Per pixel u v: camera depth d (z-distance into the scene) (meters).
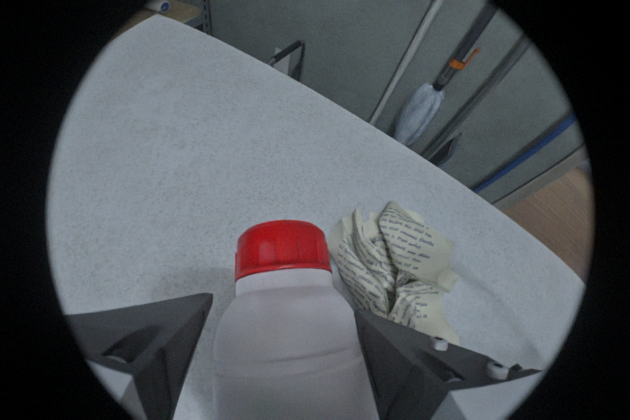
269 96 0.299
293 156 0.268
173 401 0.060
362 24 0.703
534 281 0.274
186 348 0.070
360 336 0.101
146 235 0.199
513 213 1.515
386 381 0.074
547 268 0.289
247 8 0.829
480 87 0.672
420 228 0.216
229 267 0.205
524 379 0.052
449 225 0.278
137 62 0.280
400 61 0.739
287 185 0.251
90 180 0.206
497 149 0.789
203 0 0.808
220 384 0.087
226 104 0.279
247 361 0.085
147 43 0.299
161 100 0.262
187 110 0.263
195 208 0.220
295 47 0.715
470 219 0.289
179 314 0.072
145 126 0.243
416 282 0.212
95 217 0.194
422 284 0.211
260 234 0.116
